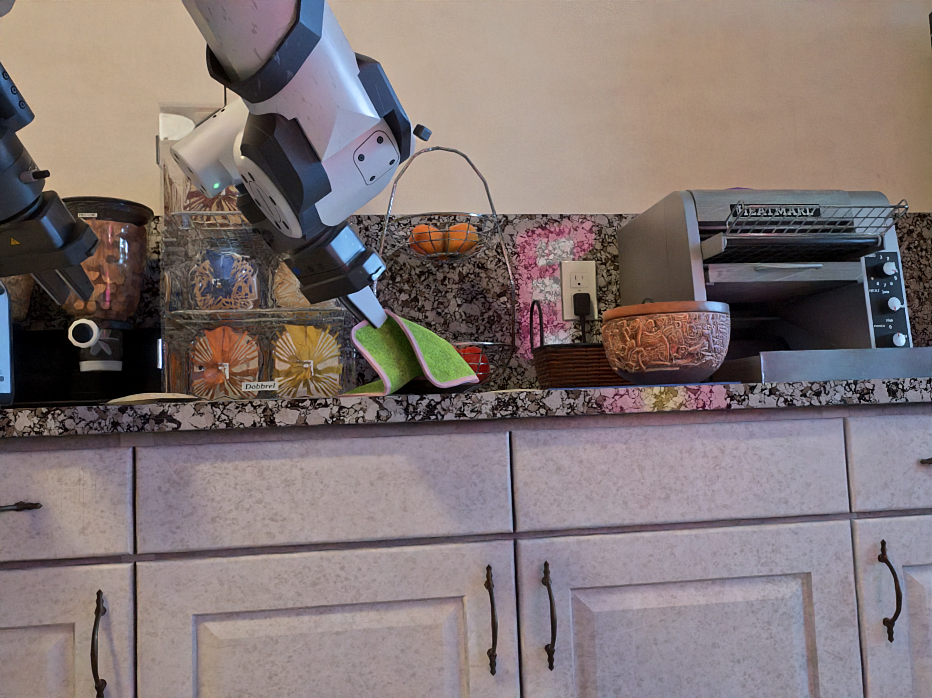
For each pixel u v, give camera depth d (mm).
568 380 1399
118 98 1615
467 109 1711
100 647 942
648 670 1027
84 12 1620
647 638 1030
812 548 1069
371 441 1004
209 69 638
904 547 1087
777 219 1386
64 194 1586
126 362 1531
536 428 1054
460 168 1698
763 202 1390
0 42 1594
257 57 608
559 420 1059
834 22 1844
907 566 1089
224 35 603
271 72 604
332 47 627
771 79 1811
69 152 1594
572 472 1034
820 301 1507
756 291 1462
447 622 1000
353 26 1692
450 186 1692
